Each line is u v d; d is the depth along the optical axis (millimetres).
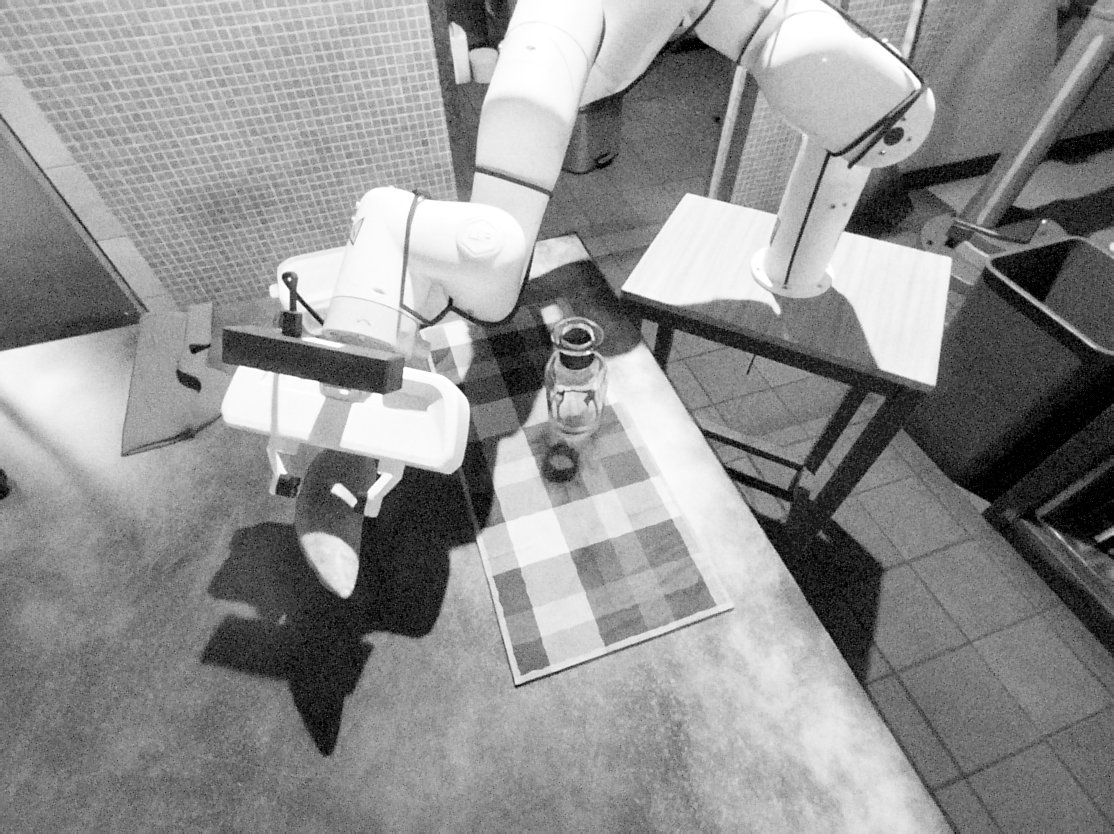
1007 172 1807
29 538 552
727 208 1005
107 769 430
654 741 438
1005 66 2068
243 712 453
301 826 406
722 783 420
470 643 485
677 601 503
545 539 541
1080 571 1250
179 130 1395
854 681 463
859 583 1321
